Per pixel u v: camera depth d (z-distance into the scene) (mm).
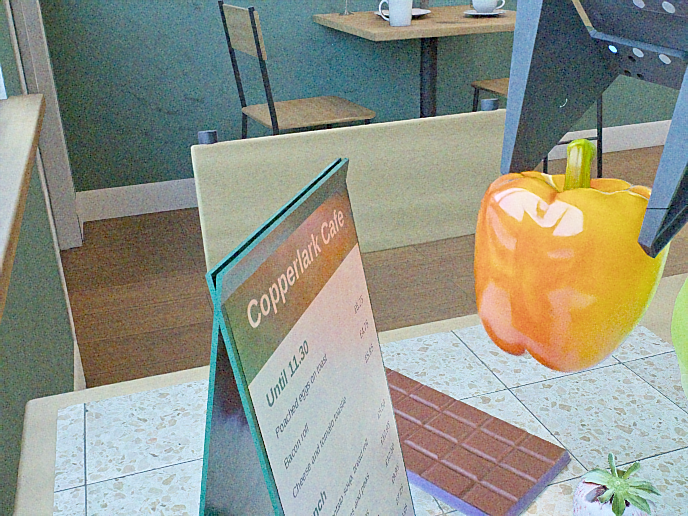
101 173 2897
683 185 286
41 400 482
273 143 792
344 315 259
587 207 291
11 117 1137
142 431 447
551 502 380
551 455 403
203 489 208
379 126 829
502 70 3281
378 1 2988
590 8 332
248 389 191
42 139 2507
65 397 485
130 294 2315
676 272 2339
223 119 2969
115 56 2752
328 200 253
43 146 2517
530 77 338
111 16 2696
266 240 201
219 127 2976
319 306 239
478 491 379
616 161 3478
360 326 274
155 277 2428
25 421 463
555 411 452
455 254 2526
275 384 205
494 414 451
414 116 3230
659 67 324
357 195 840
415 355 518
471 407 446
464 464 398
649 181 3188
